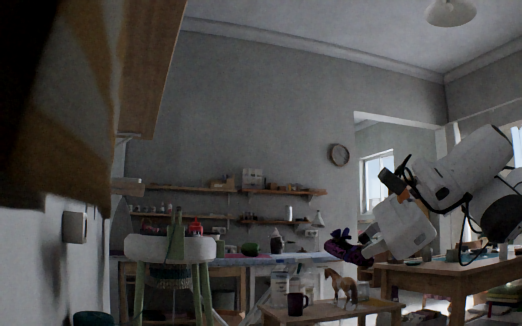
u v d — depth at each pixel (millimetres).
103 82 119
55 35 68
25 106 170
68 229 631
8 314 286
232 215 3511
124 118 685
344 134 4135
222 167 3561
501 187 553
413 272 1536
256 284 3468
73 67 81
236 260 1517
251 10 3527
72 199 84
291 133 3894
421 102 4695
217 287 3329
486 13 3190
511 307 1747
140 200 3224
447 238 4550
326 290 3718
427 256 1668
